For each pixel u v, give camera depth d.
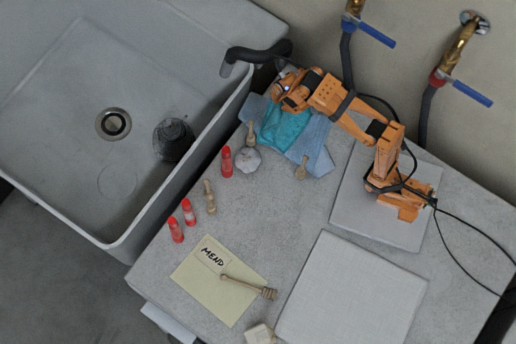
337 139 1.444
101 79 1.802
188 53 1.641
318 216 1.396
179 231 1.306
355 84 1.557
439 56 1.272
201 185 1.412
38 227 2.248
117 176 1.728
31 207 2.267
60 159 1.738
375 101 1.566
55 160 1.737
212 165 1.424
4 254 2.222
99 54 1.823
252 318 1.336
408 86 1.425
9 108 1.775
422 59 1.314
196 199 1.403
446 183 1.420
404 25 1.259
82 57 1.819
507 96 1.247
